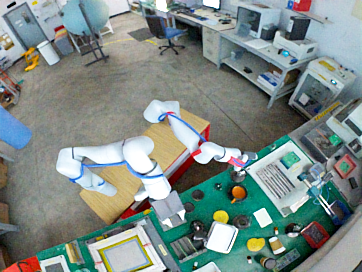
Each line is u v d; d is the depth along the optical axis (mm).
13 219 1695
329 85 1416
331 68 1399
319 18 1229
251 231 834
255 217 873
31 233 1590
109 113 2481
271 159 1034
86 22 2481
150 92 2620
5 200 1859
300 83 1768
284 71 1621
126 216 1525
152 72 2916
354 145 930
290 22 1388
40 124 2590
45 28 4598
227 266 747
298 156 1017
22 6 3478
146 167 490
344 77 1276
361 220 612
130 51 3500
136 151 464
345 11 971
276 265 690
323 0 1098
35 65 4169
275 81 2069
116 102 2593
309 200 866
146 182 508
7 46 4121
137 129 2253
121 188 1229
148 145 504
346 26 1087
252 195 944
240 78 2599
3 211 1667
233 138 2022
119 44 3821
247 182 991
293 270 636
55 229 1618
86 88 2930
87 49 3988
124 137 2207
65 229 1616
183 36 3651
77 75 3262
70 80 3199
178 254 799
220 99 2383
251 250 766
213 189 996
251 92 2405
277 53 1730
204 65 2876
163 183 518
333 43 1376
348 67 1376
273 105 2232
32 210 1760
